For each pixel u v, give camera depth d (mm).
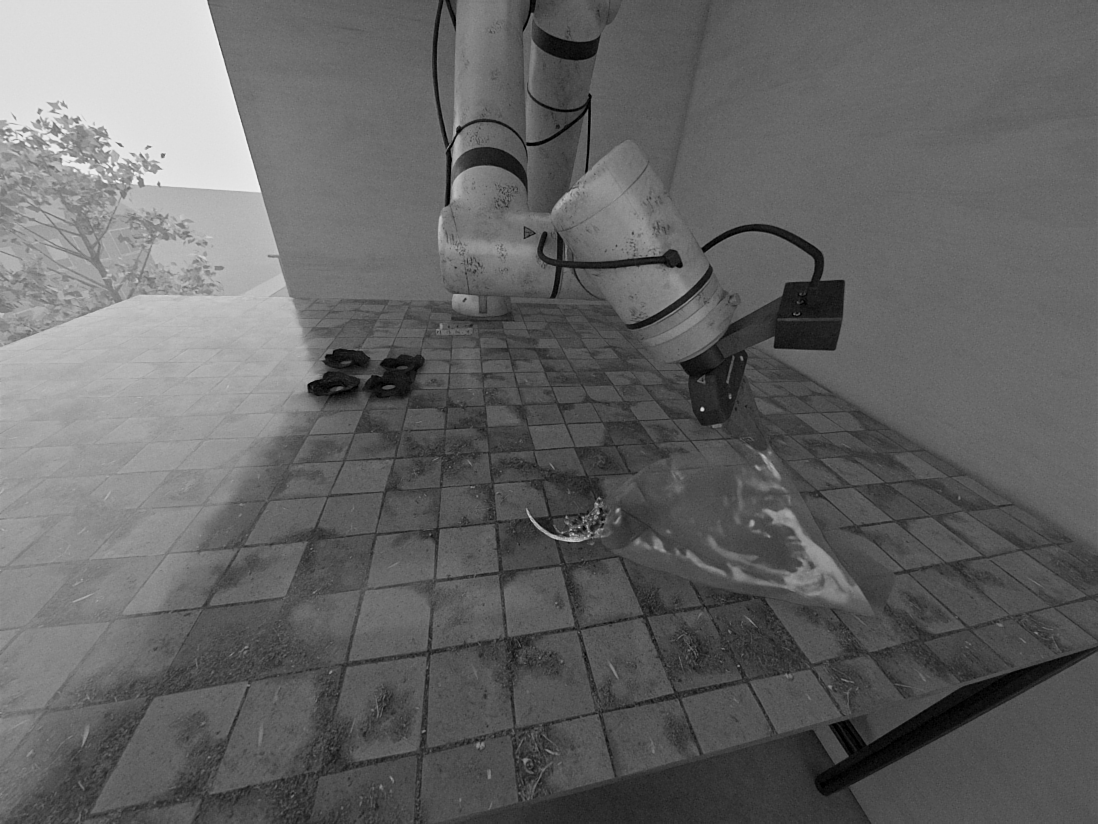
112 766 261
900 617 414
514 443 632
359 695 312
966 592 449
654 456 634
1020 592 454
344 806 256
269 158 2105
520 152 454
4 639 322
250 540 430
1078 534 558
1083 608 441
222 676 315
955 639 396
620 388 840
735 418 405
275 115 2011
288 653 335
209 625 348
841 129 895
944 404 720
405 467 559
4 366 706
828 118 926
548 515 502
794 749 999
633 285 335
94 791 250
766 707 329
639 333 376
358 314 1116
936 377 731
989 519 565
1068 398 564
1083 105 534
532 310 1294
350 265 2488
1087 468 548
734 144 1257
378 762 278
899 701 345
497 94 448
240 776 264
